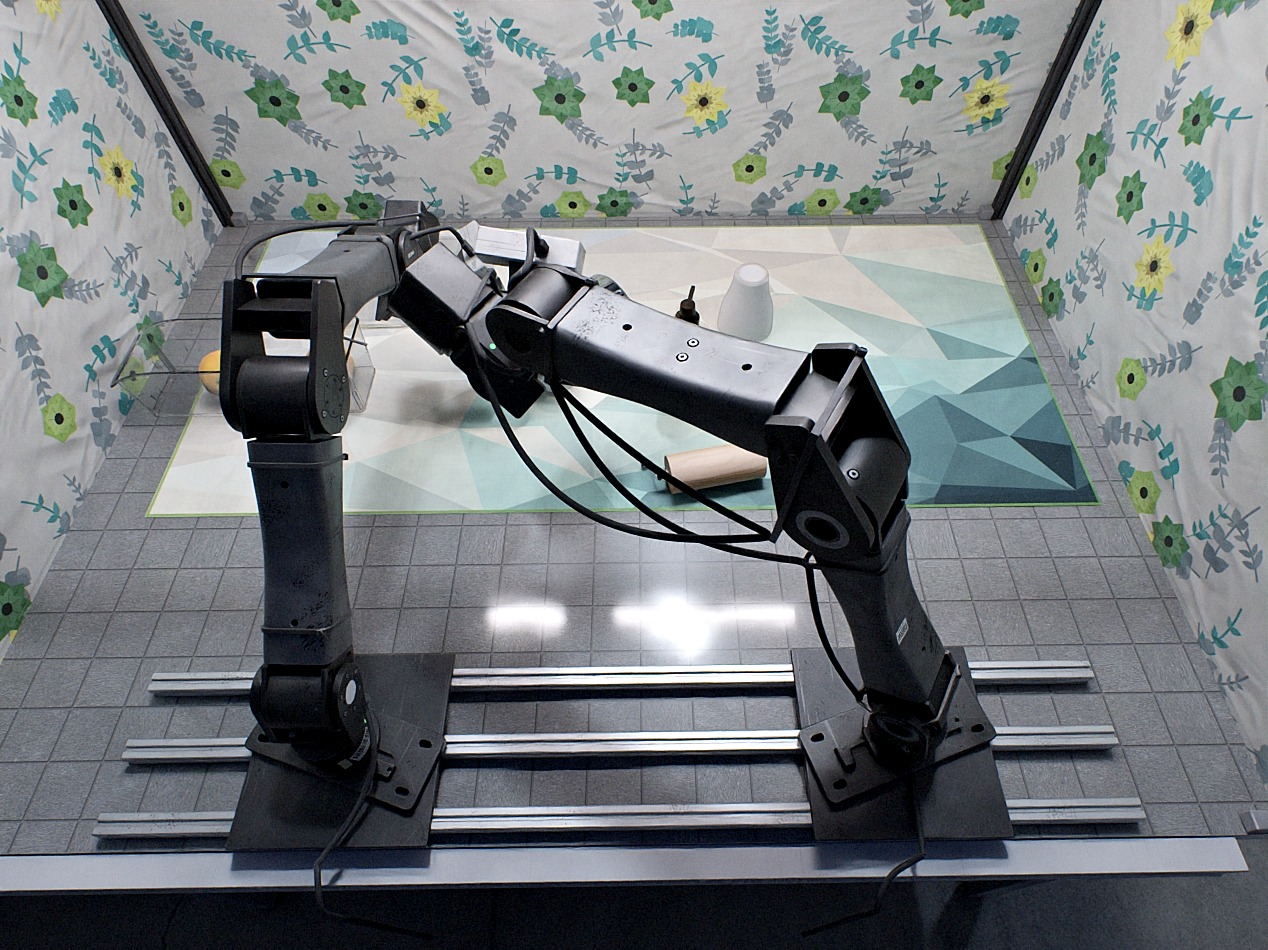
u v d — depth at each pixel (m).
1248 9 0.750
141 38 1.027
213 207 1.228
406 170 1.199
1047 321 1.127
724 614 0.850
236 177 1.205
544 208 1.261
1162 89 0.876
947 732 0.684
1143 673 0.809
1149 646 0.827
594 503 0.936
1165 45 0.870
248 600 0.861
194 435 1.000
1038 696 0.795
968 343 1.098
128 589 0.869
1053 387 1.050
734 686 0.794
